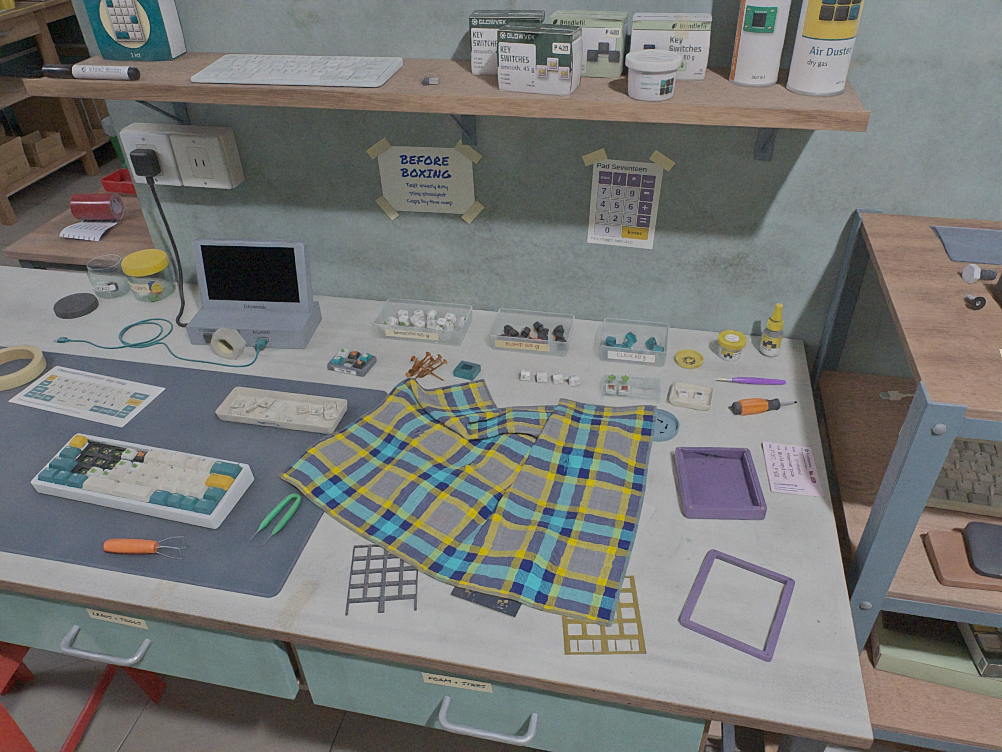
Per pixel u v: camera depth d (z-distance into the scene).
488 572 0.823
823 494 0.915
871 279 1.107
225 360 1.179
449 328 1.215
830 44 0.835
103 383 1.133
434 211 1.192
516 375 1.128
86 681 1.565
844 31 0.828
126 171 1.781
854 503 0.970
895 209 1.041
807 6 0.833
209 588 0.827
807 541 0.859
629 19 0.971
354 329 1.242
